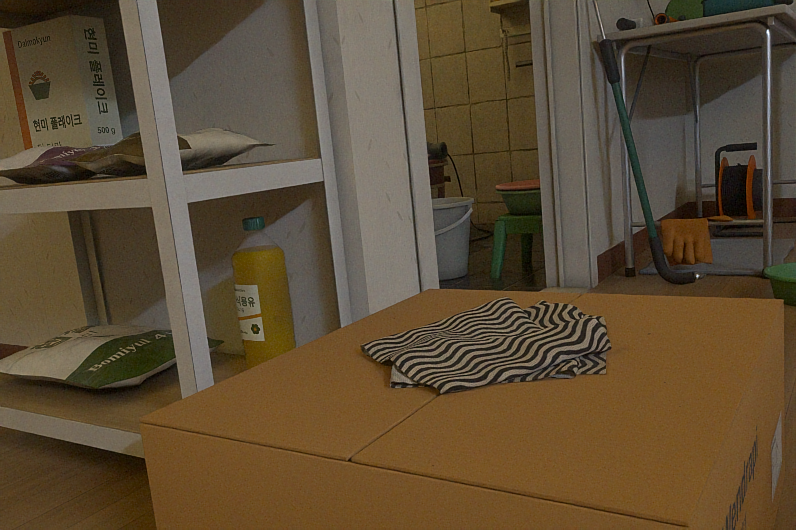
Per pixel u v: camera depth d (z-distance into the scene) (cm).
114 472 119.2
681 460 52.7
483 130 376.0
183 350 93.3
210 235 136.6
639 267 237.9
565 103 206.3
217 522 69.0
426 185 133.1
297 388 76.8
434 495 54.6
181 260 91.1
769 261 204.2
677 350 77.0
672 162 303.5
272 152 124.6
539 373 72.9
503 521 51.8
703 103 318.9
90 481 116.7
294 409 70.7
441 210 240.6
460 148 385.0
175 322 93.0
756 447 71.7
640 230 262.3
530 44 354.0
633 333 84.4
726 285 202.7
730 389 65.0
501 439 59.2
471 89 375.0
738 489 61.6
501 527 52.0
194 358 93.1
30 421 116.8
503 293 111.4
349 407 69.8
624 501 47.9
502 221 240.5
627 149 209.0
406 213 129.7
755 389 70.6
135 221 147.2
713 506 52.0
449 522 54.4
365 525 59.0
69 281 163.3
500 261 242.7
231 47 124.7
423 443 59.9
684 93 320.6
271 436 64.6
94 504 108.6
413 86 128.8
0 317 181.6
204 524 70.1
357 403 70.6
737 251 244.1
